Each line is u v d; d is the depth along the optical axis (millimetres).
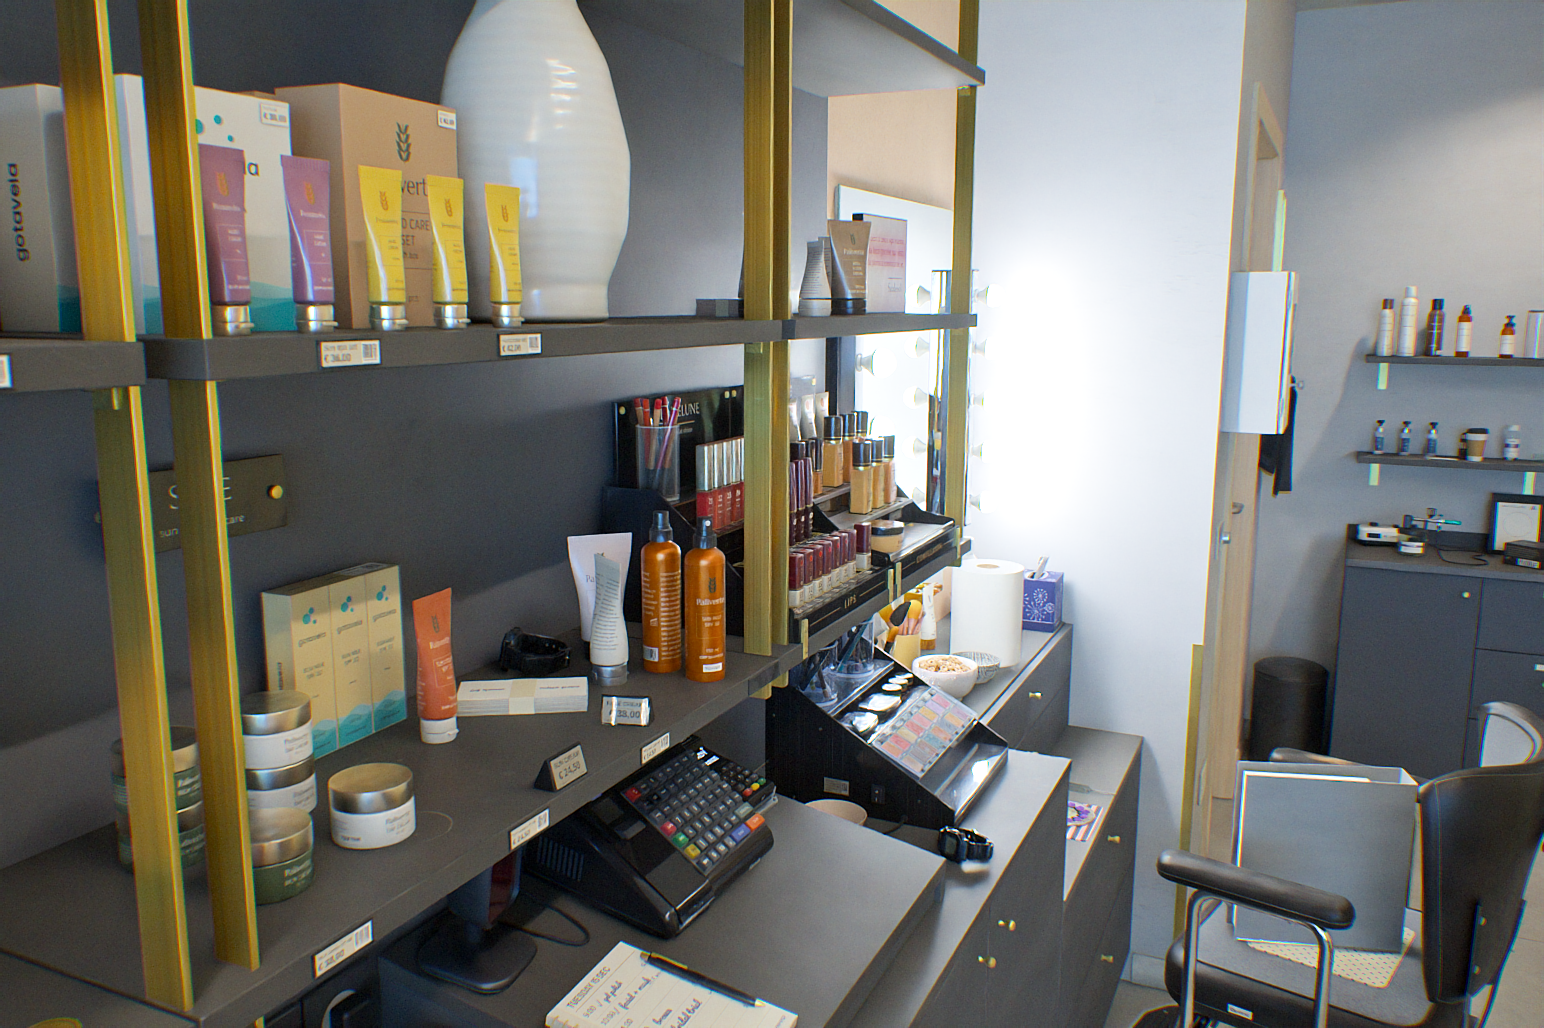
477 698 1171
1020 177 2833
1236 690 4062
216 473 675
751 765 1991
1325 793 2137
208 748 712
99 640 912
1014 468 2947
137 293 732
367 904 806
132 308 621
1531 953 3156
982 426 2964
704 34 1554
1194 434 2756
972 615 2566
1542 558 3881
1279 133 3672
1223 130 2632
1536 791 1872
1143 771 2927
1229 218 2655
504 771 1034
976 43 1916
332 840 901
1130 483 2834
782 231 1335
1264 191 3785
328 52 1068
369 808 880
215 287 701
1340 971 2108
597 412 1498
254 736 915
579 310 1083
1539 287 4060
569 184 1036
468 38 1040
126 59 895
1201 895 2030
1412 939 2219
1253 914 2194
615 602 1241
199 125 754
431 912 1285
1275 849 2168
